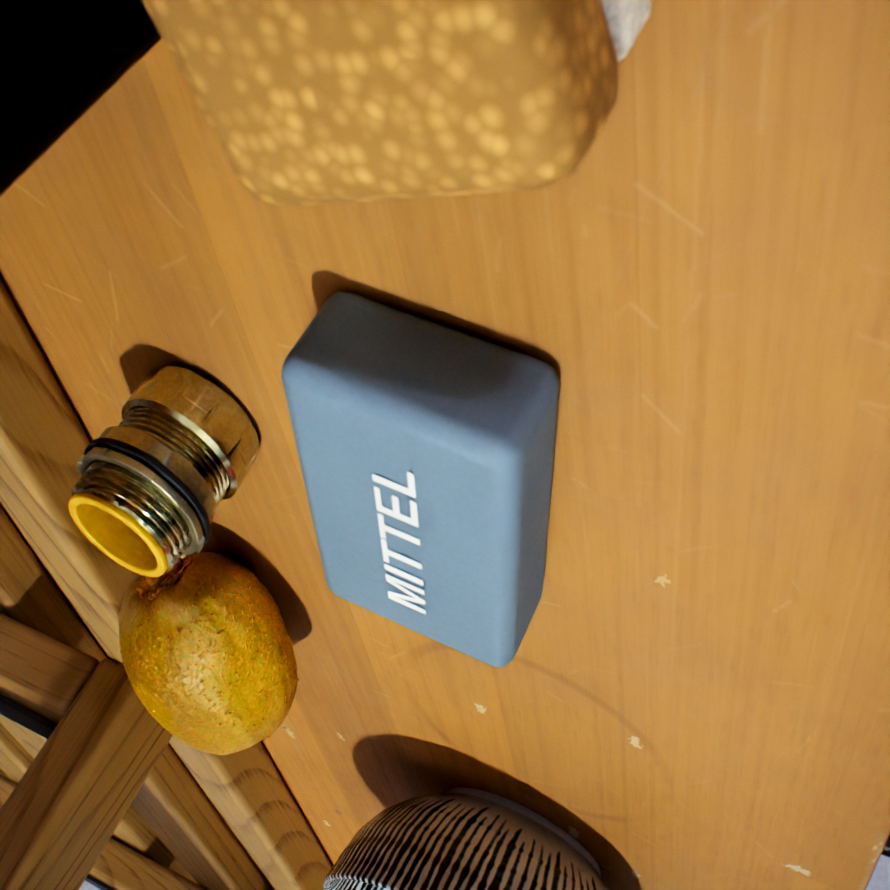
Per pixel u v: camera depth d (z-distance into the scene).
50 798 0.308
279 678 0.279
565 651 0.243
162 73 0.167
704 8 0.119
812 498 0.168
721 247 0.141
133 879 0.592
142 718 0.330
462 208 0.159
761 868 0.280
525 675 0.261
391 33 0.098
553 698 0.263
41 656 0.342
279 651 0.279
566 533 0.208
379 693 0.315
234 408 0.228
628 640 0.226
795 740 0.224
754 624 0.200
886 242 0.129
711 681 0.223
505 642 0.206
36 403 0.256
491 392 0.168
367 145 0.110
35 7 0.125
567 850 0.316
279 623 0.283
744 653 0.209
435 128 0.104
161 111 0.174
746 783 0.248
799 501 0.170
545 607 0.233
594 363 0.169
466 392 0.168
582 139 0.103
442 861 0.298
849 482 0.162
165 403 0.222
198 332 0.218
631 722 0.253
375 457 0.177
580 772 0.289
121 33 0.135
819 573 0.181
